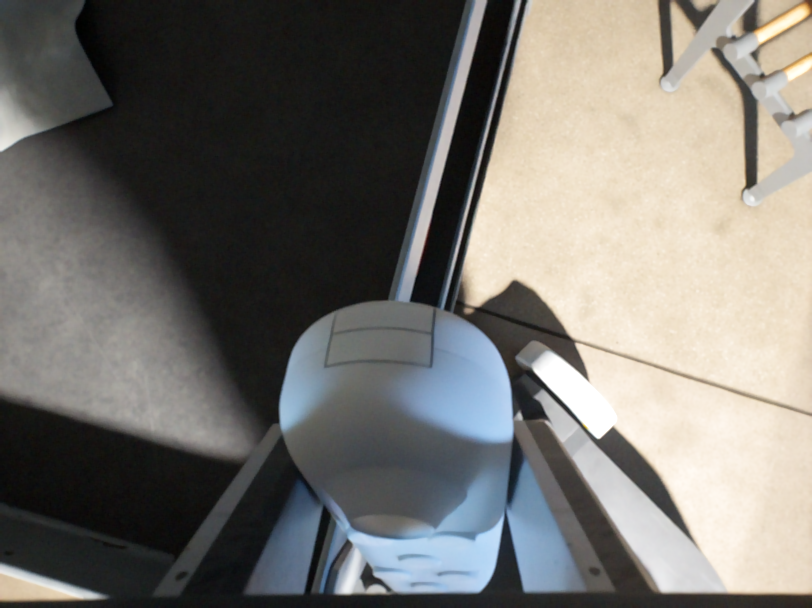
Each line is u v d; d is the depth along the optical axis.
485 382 0.073
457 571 0.121
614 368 1.054
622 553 0.064
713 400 1.031
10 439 0.261
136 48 0.284
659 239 1.081
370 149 0.266
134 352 0.262
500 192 1.122
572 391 0.862
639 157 1.107
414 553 0.111
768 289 1.051
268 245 0.264
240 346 0.258
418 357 0.069
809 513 0.992
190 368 0.258
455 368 0.071
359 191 0.263
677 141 1.105
